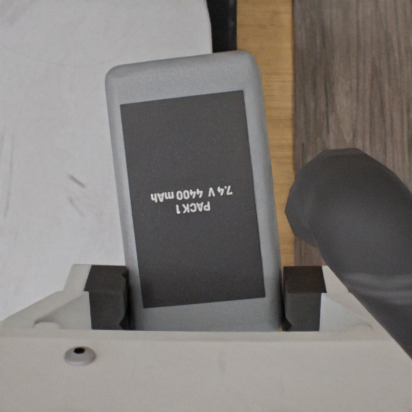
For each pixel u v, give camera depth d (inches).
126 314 8.63
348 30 16.11
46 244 13.01
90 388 6.03
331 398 5.91
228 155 8.30
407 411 5.74
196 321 8.45
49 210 13.02
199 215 8.36
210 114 8.28
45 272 13.01
